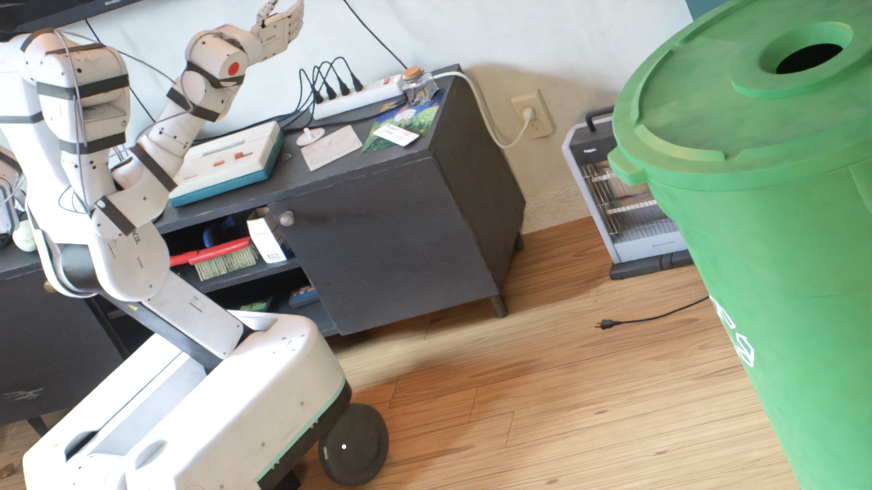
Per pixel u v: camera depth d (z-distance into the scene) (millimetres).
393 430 4150
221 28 3567
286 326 3914
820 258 2845
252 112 4565
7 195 3746
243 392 3744
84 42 4483
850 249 2829
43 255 3697
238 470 3685
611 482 3698
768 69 3009
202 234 4617
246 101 4548
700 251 3022
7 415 4603
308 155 4247
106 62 3381
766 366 3111
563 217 4665
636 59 4405
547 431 3928
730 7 3240
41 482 3841
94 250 3584
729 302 3059
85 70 3341
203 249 4541
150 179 3500
